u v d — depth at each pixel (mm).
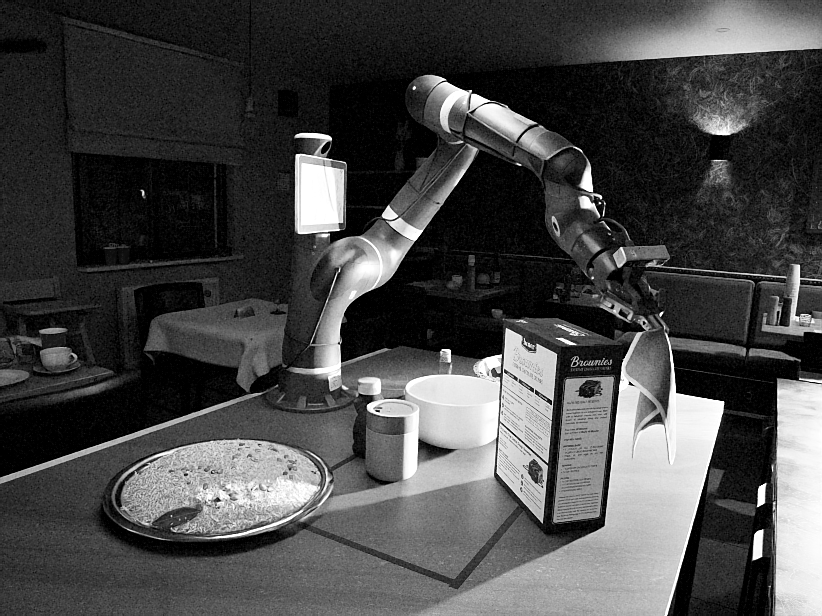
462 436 1109
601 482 876
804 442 1230
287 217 5627
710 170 4253
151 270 4451
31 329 3550
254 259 5333
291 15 3637
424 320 3830
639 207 4545
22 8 3449
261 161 5262
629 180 4557
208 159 4666
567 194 1039
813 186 3894
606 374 845
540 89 4822
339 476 1035
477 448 1174
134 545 801
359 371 1679
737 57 4063
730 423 3923
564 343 838
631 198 4567
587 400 845
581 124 4690
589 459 863
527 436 923
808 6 3044
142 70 4126
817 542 846
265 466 951
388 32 3960
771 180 4058
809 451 1183
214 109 4701
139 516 844
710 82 4174
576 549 831
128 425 1828
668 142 4375
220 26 3901
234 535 799
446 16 3572
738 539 2508
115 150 3998
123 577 731
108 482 976
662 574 775
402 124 5534
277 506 871
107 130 3896
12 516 855
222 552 796
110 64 3920
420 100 1241
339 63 4918
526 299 4941
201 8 3522
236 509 840
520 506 949
